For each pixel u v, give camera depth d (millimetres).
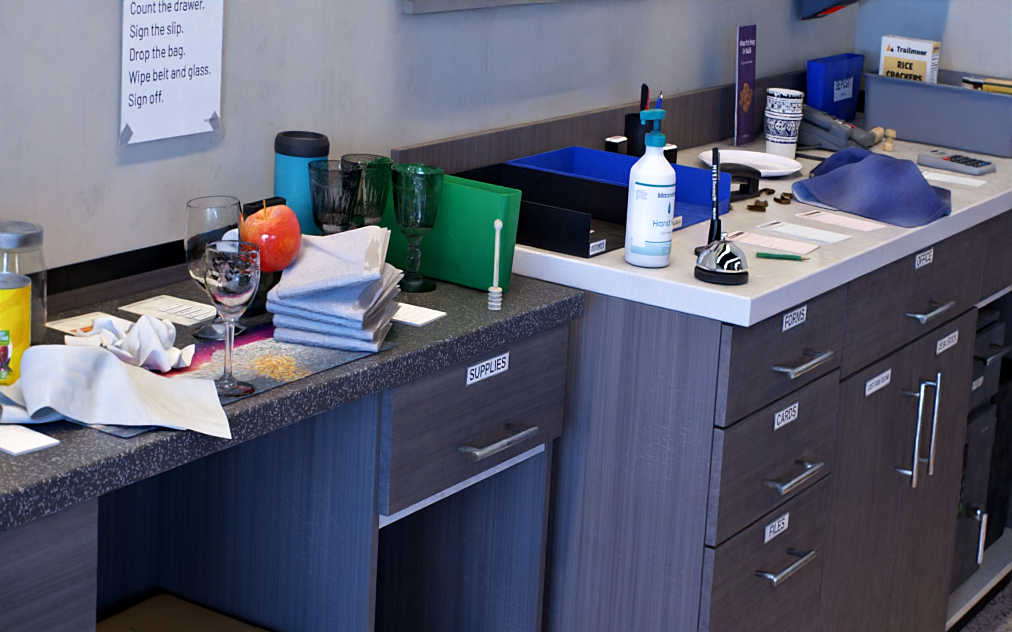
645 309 3034
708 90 4225
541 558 3087
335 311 2554
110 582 2787
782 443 3208
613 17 3899
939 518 4014
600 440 3106
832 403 3382
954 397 3984
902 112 4516
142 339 2398
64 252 2651
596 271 3070
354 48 3159
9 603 2043
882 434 3632
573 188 3391
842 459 3466
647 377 3047
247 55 2927
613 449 3096
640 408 3061
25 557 2054
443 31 3377
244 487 2758
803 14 4637
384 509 2650
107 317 2487
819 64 4564
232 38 2892
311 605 2723
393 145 3295
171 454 2201
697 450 3019
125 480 2140
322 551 2700
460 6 3334
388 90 3259
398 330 2695
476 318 2790
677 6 4136
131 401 2220
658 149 3063
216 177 2906
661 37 4093
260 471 2739
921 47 4502
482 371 2807
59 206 2630
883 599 3776
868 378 3522
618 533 3111
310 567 2715
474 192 2916
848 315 3388
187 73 2805
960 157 4228
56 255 2639
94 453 2120
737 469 3061
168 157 2807
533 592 3098
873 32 5015
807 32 4763
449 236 2956
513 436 2833
